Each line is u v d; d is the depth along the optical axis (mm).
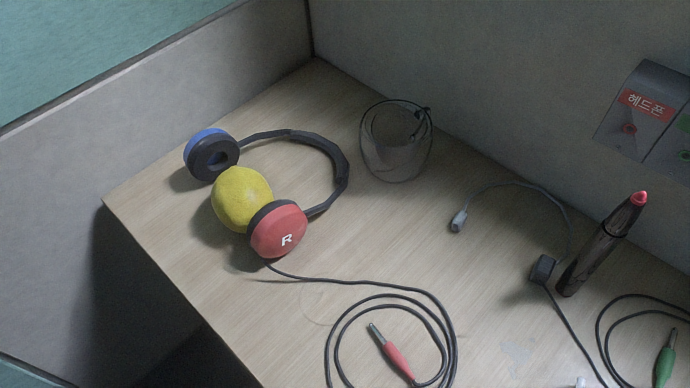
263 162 648
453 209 584
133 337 879
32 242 603
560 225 561
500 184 599
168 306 906
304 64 777
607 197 533
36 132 527
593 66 448
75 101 540
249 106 720
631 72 398
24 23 458
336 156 629
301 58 786
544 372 460
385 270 537
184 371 1002
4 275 600
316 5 709
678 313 489
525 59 499
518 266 531
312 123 690
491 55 528
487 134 612
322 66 771
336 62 766
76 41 503
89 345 799
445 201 592
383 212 586
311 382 465
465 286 520
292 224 514
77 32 499
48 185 574
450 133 666
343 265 544
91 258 692
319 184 619
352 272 537
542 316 494
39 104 512
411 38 604
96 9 500
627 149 437
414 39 601
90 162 600
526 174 606
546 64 484
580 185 551
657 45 395
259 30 684
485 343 480
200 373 998
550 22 452
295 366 476
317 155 651
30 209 575
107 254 711
